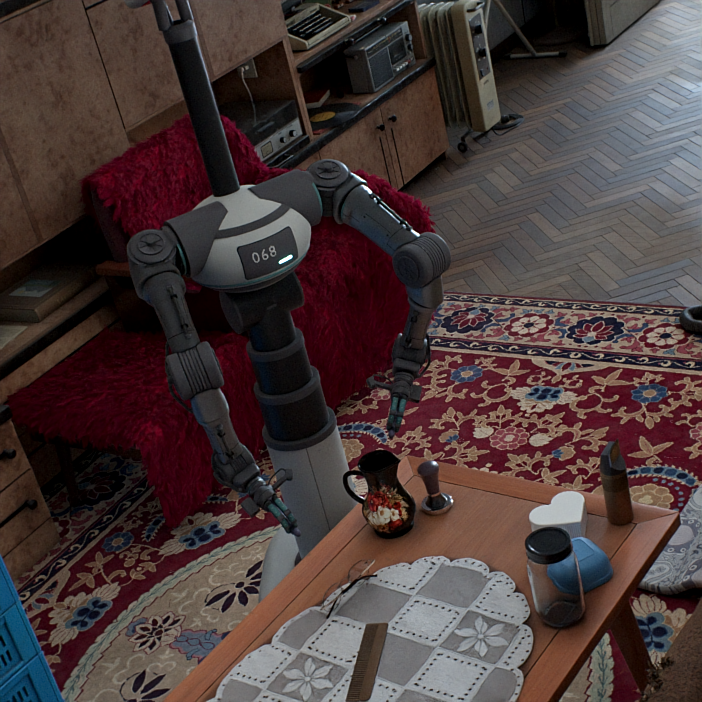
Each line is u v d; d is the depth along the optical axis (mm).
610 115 5537
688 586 2735
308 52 4653
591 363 3722
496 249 4589
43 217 3647
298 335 2487
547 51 6587
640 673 2339
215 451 2279
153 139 3836
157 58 3977
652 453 3261
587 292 4134
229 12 4240
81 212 3765
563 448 3371
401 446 3561
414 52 5329
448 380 3825
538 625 2051
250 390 3551
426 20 5400
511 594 2124
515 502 2354
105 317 3880
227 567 3247
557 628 2035
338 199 2355
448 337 4066
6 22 3488
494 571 2193
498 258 4519
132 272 2256
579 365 3728
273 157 4531
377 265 3849
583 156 5189
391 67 5122
